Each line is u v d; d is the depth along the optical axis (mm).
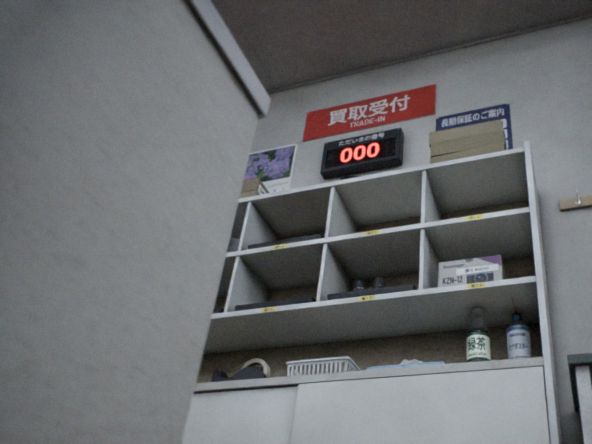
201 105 683
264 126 2729
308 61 2684
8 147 433
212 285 663
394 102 2518
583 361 1342
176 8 658
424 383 1535
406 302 1727
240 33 2579
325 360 1733
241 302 1986
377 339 1937
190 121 659
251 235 2102
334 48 2617
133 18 585
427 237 1840
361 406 1559
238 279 1984
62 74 490
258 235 2151
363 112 2549
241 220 2228
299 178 2471
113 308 515
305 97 2742
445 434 1448
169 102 626
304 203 2118
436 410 1487
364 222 2194
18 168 439
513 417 1416
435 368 1551
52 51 483
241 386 1719
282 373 1988
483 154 1878
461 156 1941
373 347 1926
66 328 465
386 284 2038
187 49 669
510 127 2238
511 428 1404
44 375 441
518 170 1907
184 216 628
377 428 1513
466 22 2469
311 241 1923
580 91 2219
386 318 1820
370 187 2022
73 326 472
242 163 759
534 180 1861
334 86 2714
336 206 2028
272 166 2565
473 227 1789
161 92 614
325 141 2538
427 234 1834
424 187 1897
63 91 489
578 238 1901
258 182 2213
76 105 501
